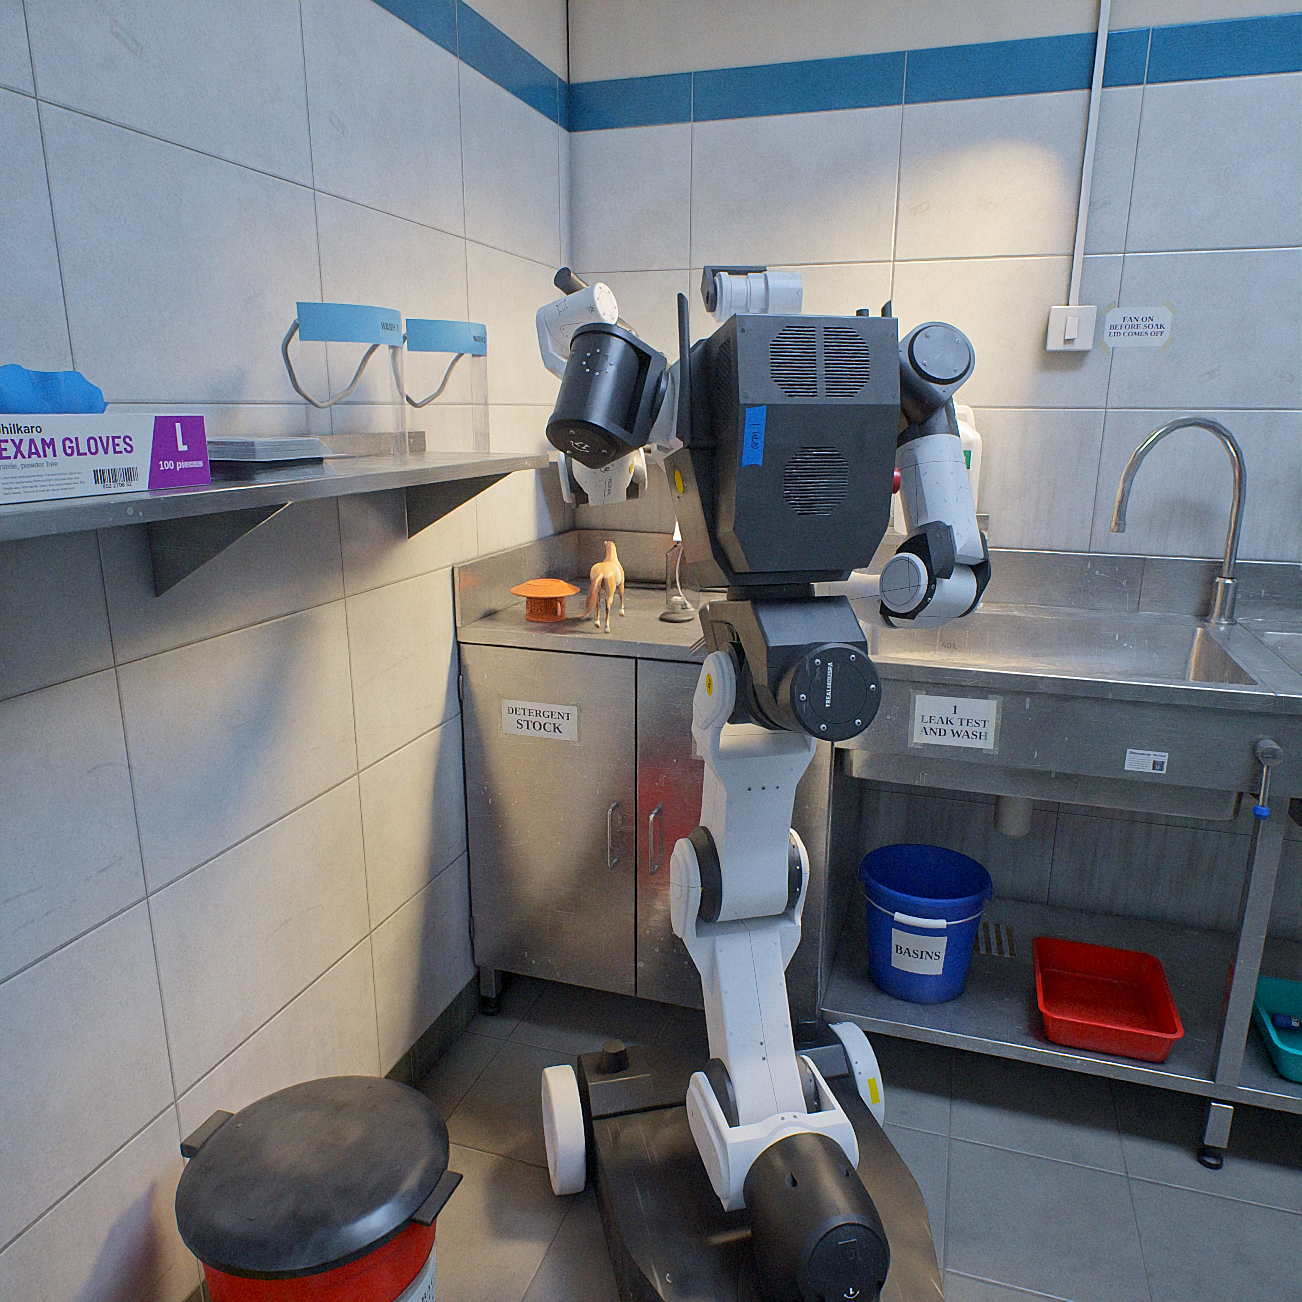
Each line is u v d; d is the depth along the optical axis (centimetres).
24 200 99.3
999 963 205.2
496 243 194.0
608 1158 151.4
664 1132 156.9
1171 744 155.8
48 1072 110.7
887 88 200.3
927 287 206.9
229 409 128.8
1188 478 200.4
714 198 215.8
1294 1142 179.0
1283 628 193.7
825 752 173.9
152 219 114.5
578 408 117.0
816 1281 115.9
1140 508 204.5
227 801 134.6
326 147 142.9
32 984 107.7
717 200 215.7
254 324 131.9
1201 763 155.1
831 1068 169.8
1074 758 160.9
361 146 150.7
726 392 112.8
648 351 122.8
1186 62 184.0
